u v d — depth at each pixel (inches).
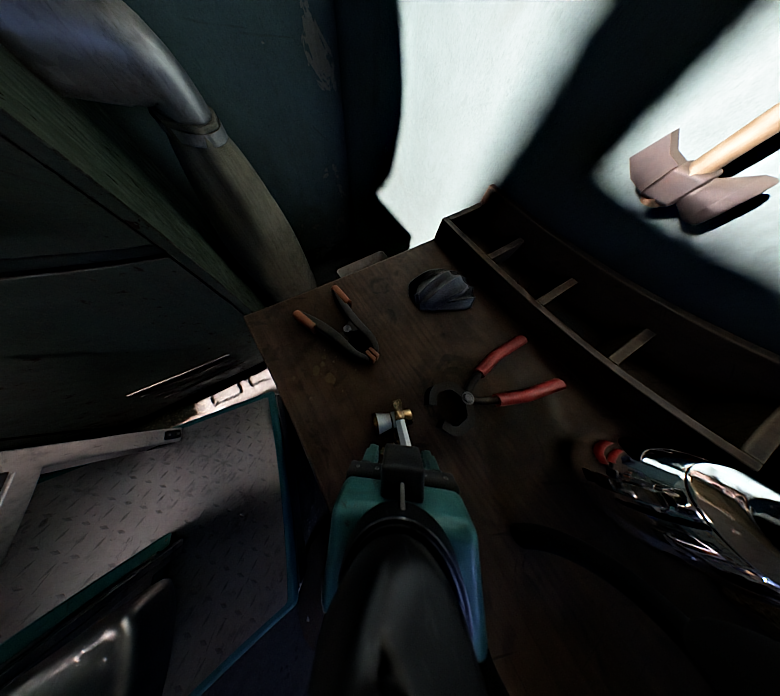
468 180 17.55
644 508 8.29
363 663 2.69
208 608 20.36
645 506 8.27
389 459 5.62
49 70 13.57
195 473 23.48
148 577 18.50
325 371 11.18
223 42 20.81
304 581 24.69
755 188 8.61
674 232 11.36
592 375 12.32
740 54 9.46
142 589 19.36
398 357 12.09
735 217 10.40
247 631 20.10
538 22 12.27
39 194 10.66
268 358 11.10
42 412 19.86
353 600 3.17
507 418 11.38
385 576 3.31
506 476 10.20
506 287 13.76
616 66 10.97
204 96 21.94
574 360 12.63
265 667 23.28
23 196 10.59
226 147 17.58
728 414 12.04
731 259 10.85
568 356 12.78
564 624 8.67
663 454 8.62
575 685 8.25
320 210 35.47
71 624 15.37
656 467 8.36
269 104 24.04
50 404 19.52
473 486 9.82
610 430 11.89
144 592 11.63
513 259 16.71
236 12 20.37
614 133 11.44
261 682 23.04
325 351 11.67
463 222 16.96
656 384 13.48
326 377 11.03
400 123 20.94
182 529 21.88
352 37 22.11
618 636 8.84
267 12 21.04
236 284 22.06
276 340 11.59
